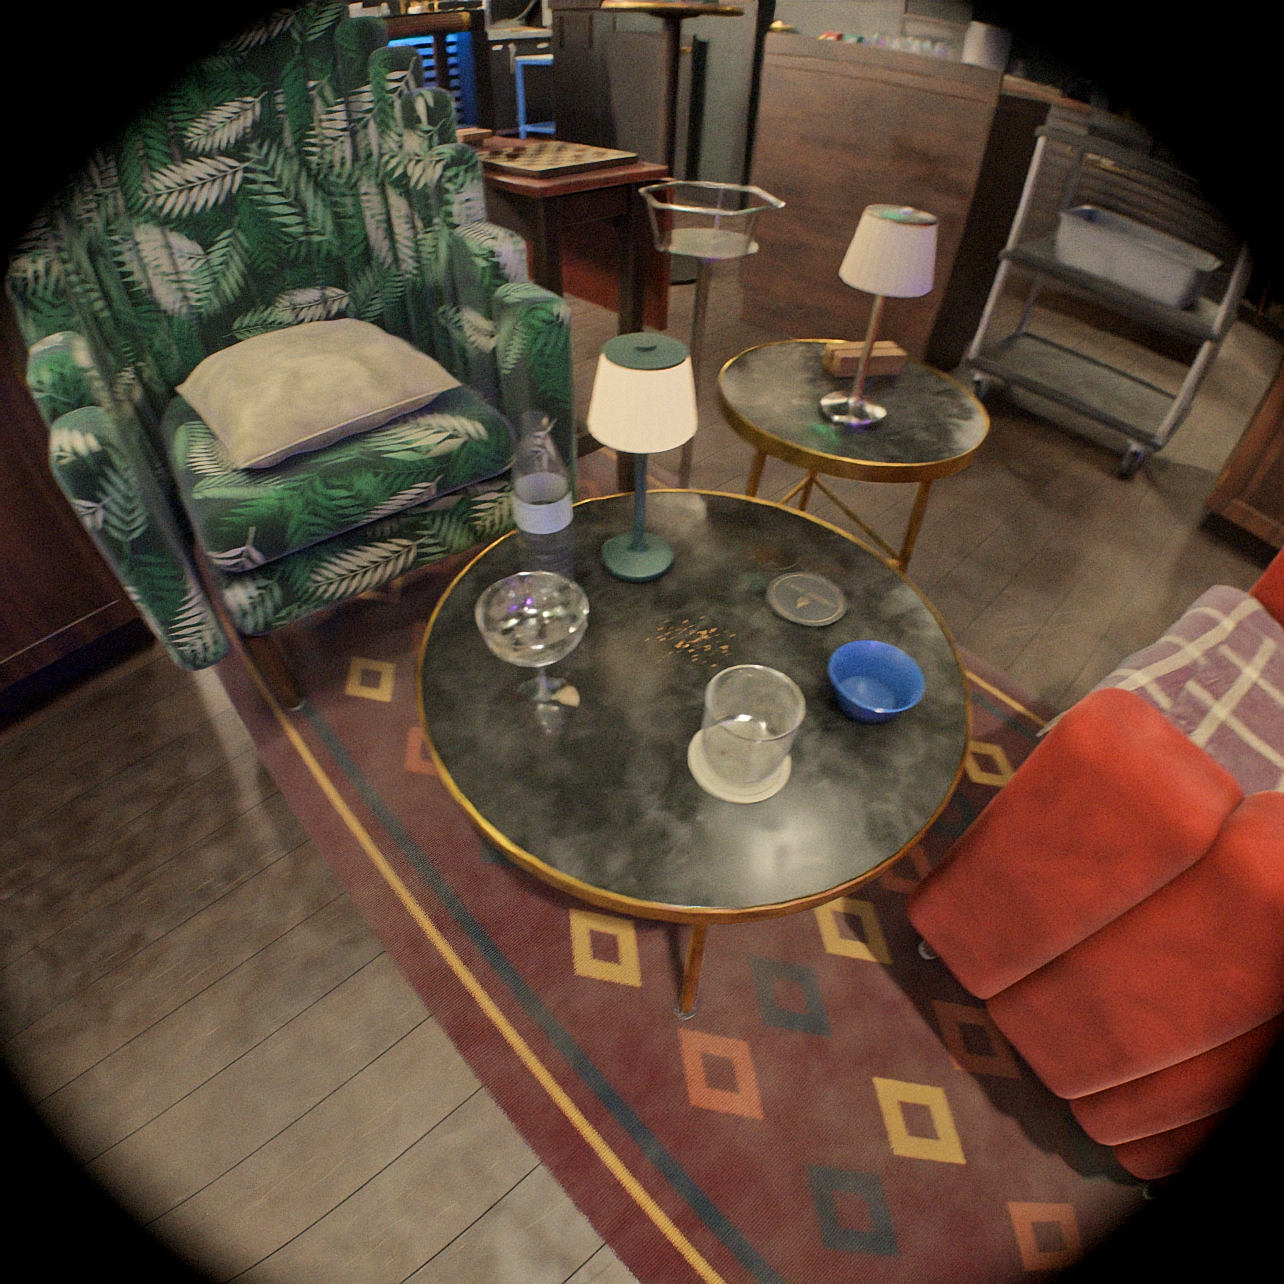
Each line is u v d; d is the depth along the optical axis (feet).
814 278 7.022
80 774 3.497
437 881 3.170
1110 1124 1.737
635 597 2.500
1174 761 1.360
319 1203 2.249
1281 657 2.286
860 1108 2.533
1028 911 1.797
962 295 6.386
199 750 3.646
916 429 2.854
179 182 3.023
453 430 3.266
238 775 3.546
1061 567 4.955
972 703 3.995
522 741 2.043
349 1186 2.302
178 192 3.047
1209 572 5.011
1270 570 2.552
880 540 3.567
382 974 2.875
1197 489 5.910
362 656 4.146
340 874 3.174
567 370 3.369
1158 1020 1.483
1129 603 4.698
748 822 1.873
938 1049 2.683
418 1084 2.577
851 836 1.849
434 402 3.449
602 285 4.648
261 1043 2.640
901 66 5.116
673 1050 2.691
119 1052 2.545
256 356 3.053
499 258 3.175
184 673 4.033
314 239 3.614
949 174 5.412
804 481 3.938
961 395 3.118
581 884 1.732
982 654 4.297
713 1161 2.408
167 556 2.690
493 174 3.471
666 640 2.351
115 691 3.916
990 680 4.126
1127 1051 1.605
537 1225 2.254
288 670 4.052
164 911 3.003
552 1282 2.122
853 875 1.770
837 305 6.999
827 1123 2.498
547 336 3.167
